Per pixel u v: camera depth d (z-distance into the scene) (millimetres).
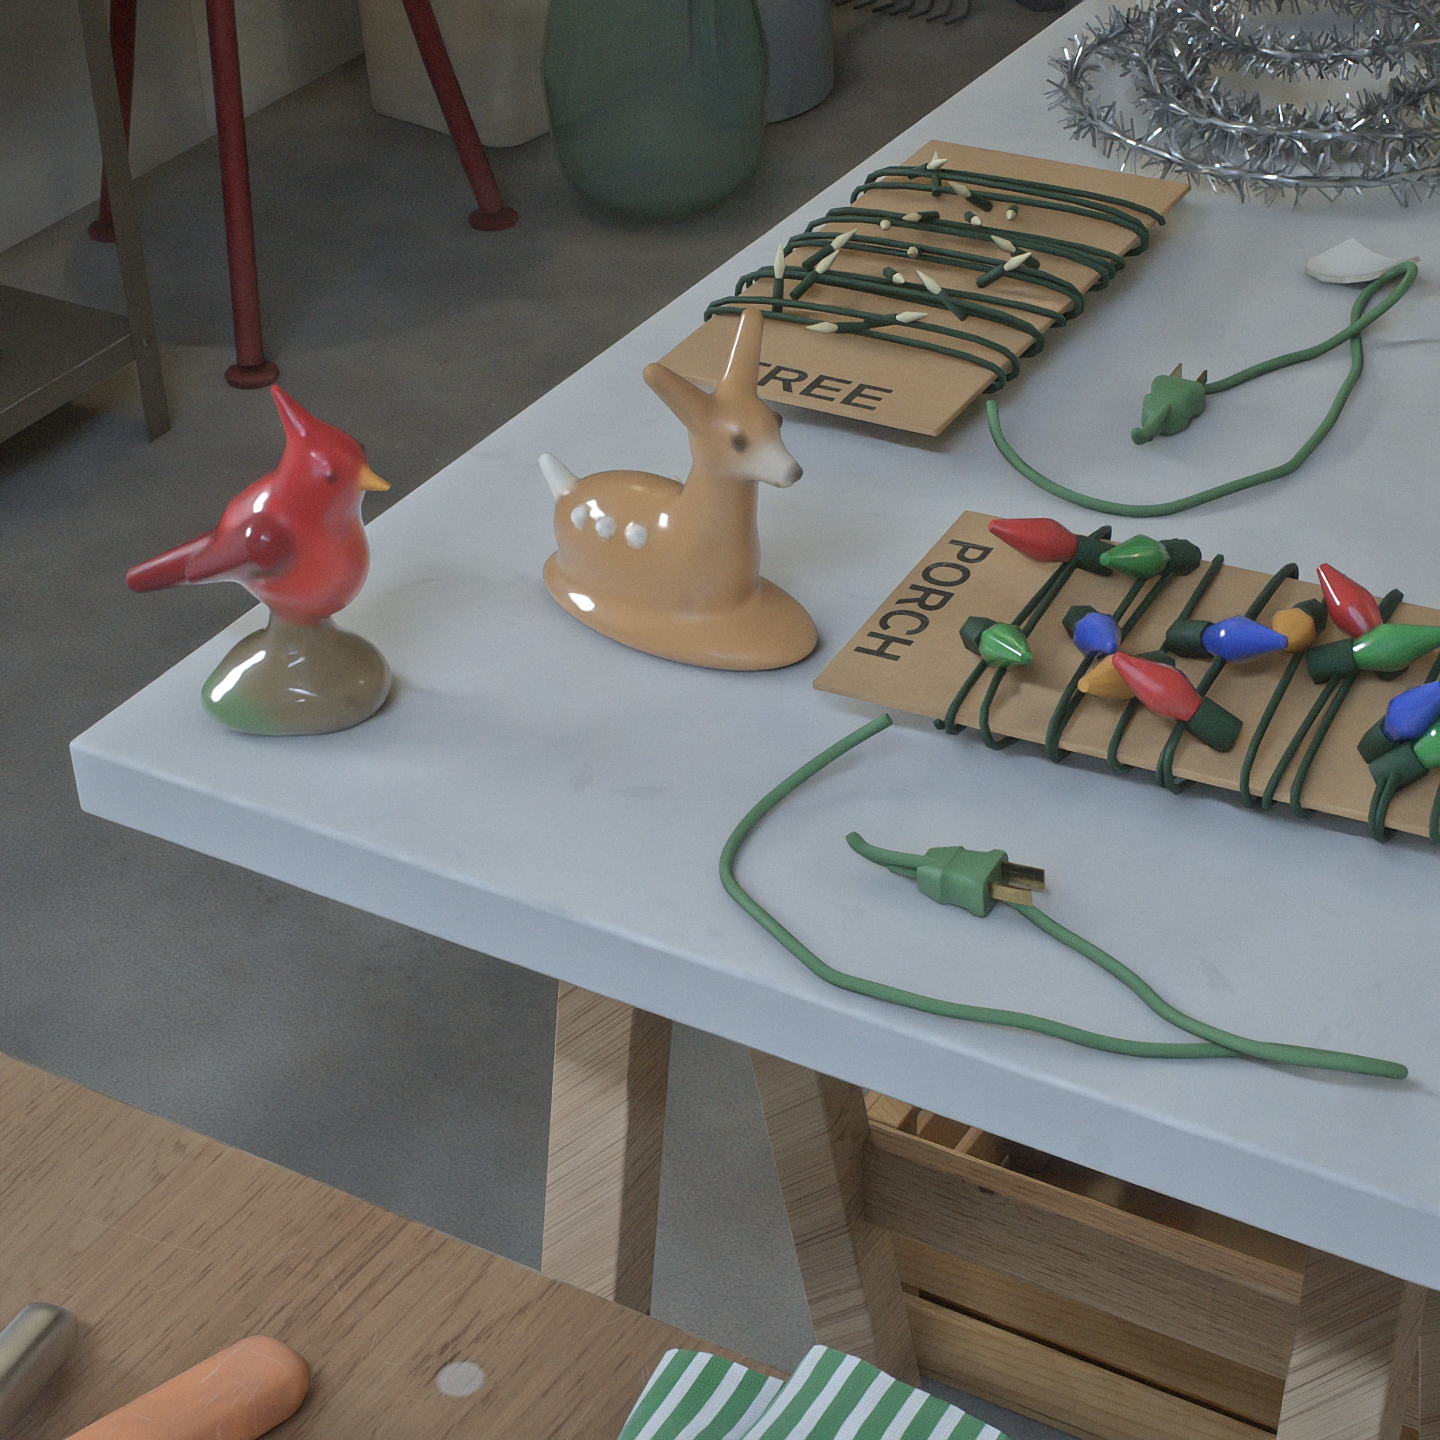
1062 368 1485
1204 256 1584
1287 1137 1013
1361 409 1437
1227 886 1130
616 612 1285
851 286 1492
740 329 1238
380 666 1245
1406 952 1093
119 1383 941
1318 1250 1290
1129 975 1080
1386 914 1112
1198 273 1568
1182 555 1253
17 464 3031
